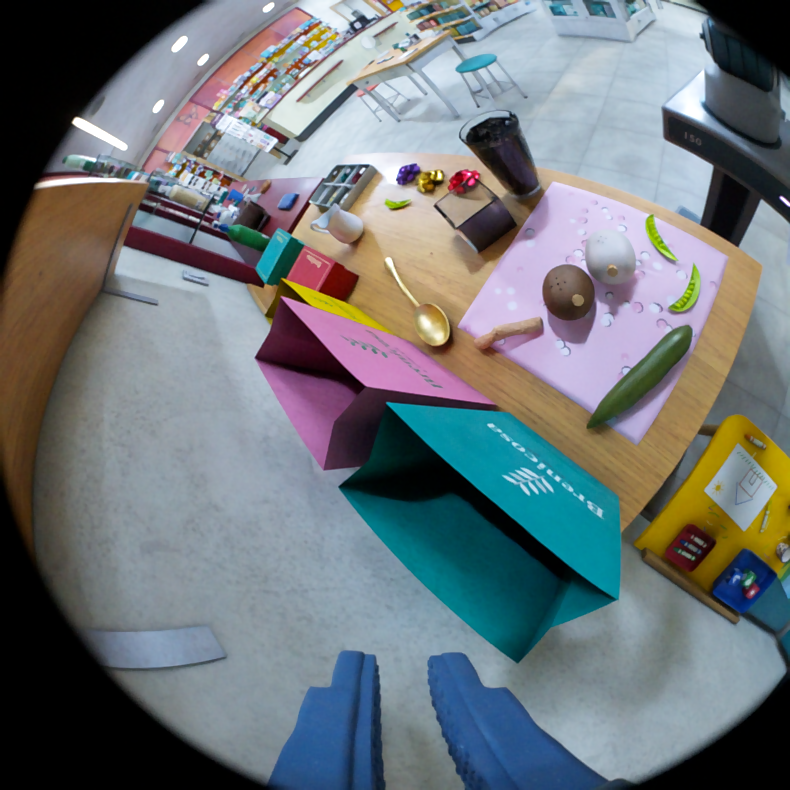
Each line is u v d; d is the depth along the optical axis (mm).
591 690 148
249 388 375
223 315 520
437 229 500
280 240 652
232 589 130
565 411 360
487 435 249
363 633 161
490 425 282
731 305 256
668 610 336
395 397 233
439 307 473
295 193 848
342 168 725
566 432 355
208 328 432
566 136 1308
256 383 398
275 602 145
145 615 57
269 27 1535
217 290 618
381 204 594
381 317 533
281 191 986
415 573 165
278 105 2597
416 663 151
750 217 412
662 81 903
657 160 1025
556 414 365
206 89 1992
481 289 440
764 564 332
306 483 290
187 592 100
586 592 137
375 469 216
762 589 293
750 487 438
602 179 1193
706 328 275
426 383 300
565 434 356
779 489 378
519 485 187
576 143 1274
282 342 310
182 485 174
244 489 225
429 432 187
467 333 442
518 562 228
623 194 340
